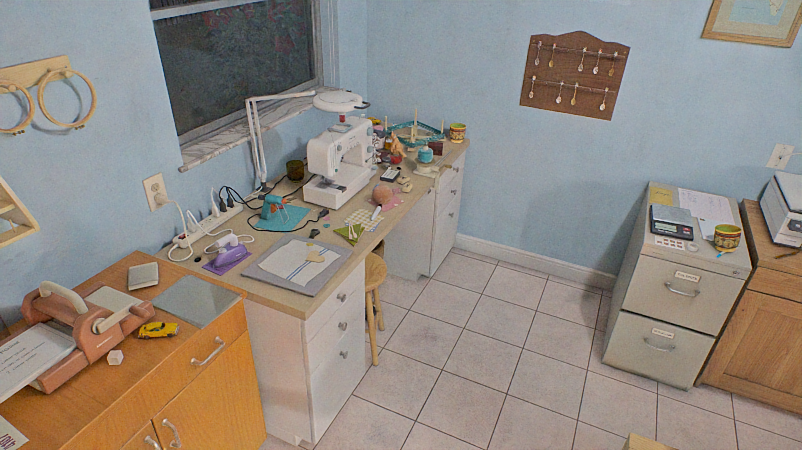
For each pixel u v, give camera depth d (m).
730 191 2.383
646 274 2.070
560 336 2.557
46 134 1.353
